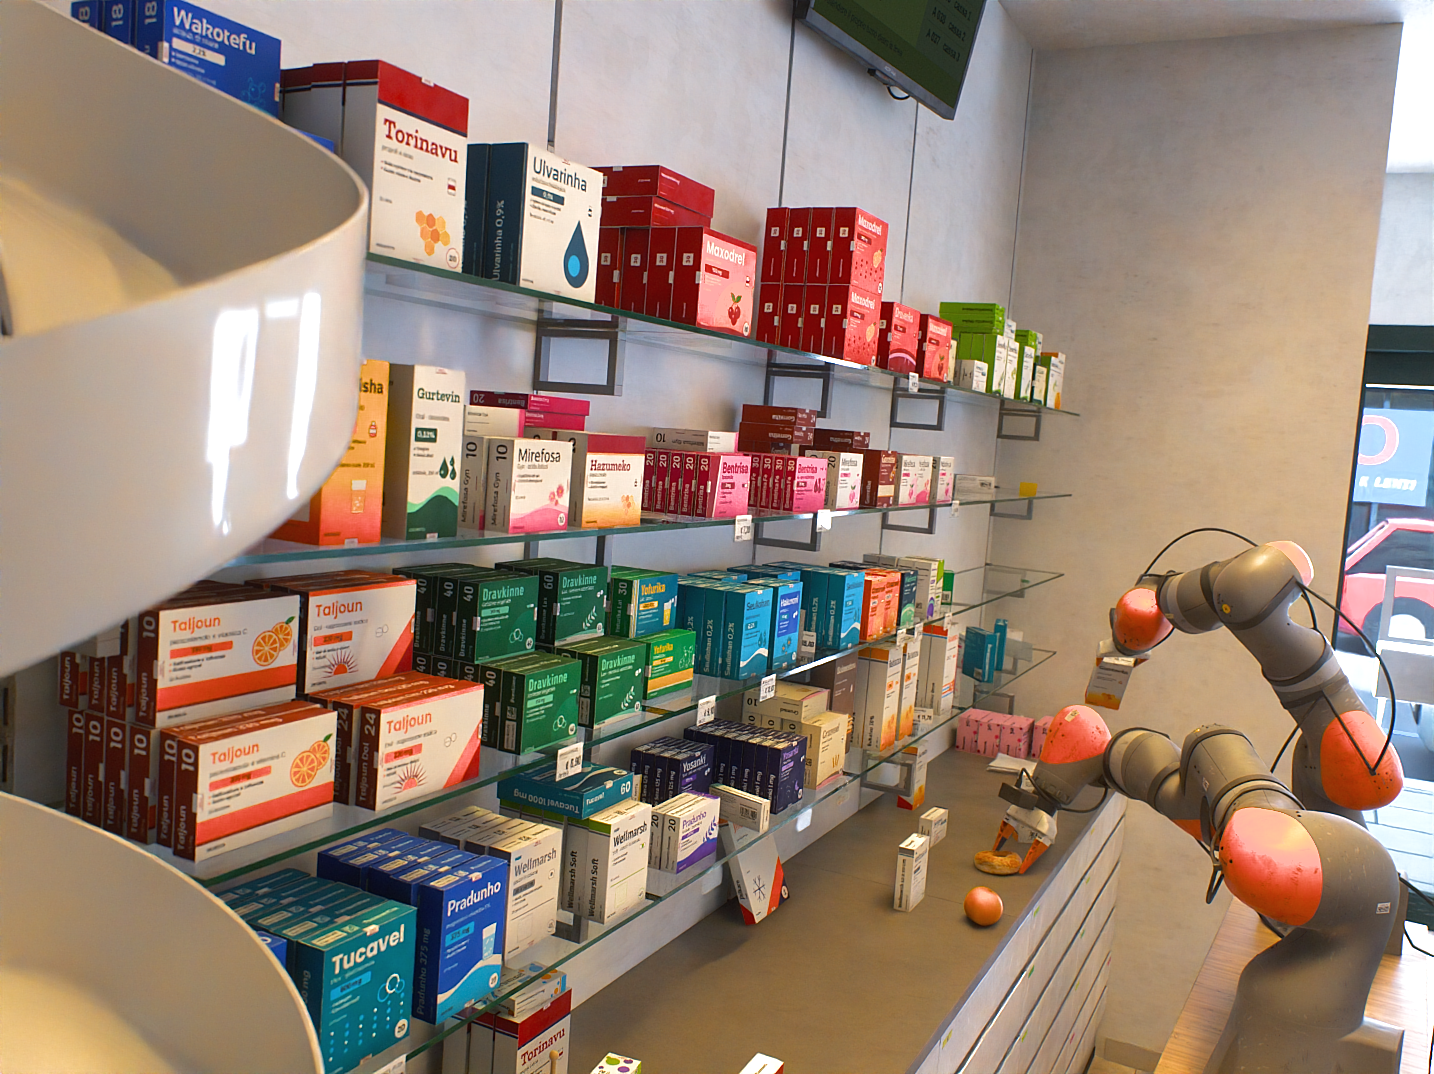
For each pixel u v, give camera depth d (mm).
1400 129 4142
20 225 717
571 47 1561
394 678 1161
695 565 2015
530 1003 1481
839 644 2025
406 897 1164
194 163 811
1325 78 3257
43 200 804
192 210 814
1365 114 3217
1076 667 3634
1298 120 3291
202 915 850
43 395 466
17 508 464
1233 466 3407
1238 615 2381
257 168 794
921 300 2904
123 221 819
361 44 1243
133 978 866
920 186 2813
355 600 1118
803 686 2147
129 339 487
